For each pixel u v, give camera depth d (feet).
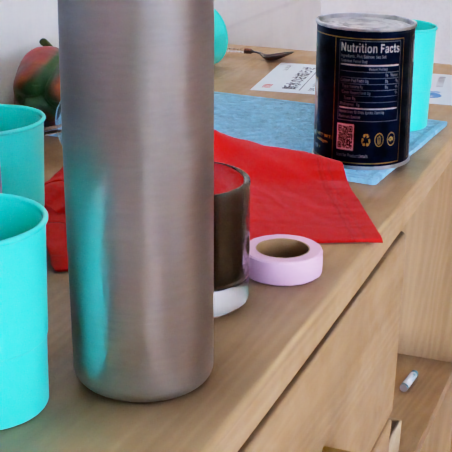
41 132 2.175
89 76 1.534
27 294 1.581
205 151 1.625
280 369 1.875
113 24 1.493
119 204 1.586
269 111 3.486
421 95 3.227
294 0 6.173
